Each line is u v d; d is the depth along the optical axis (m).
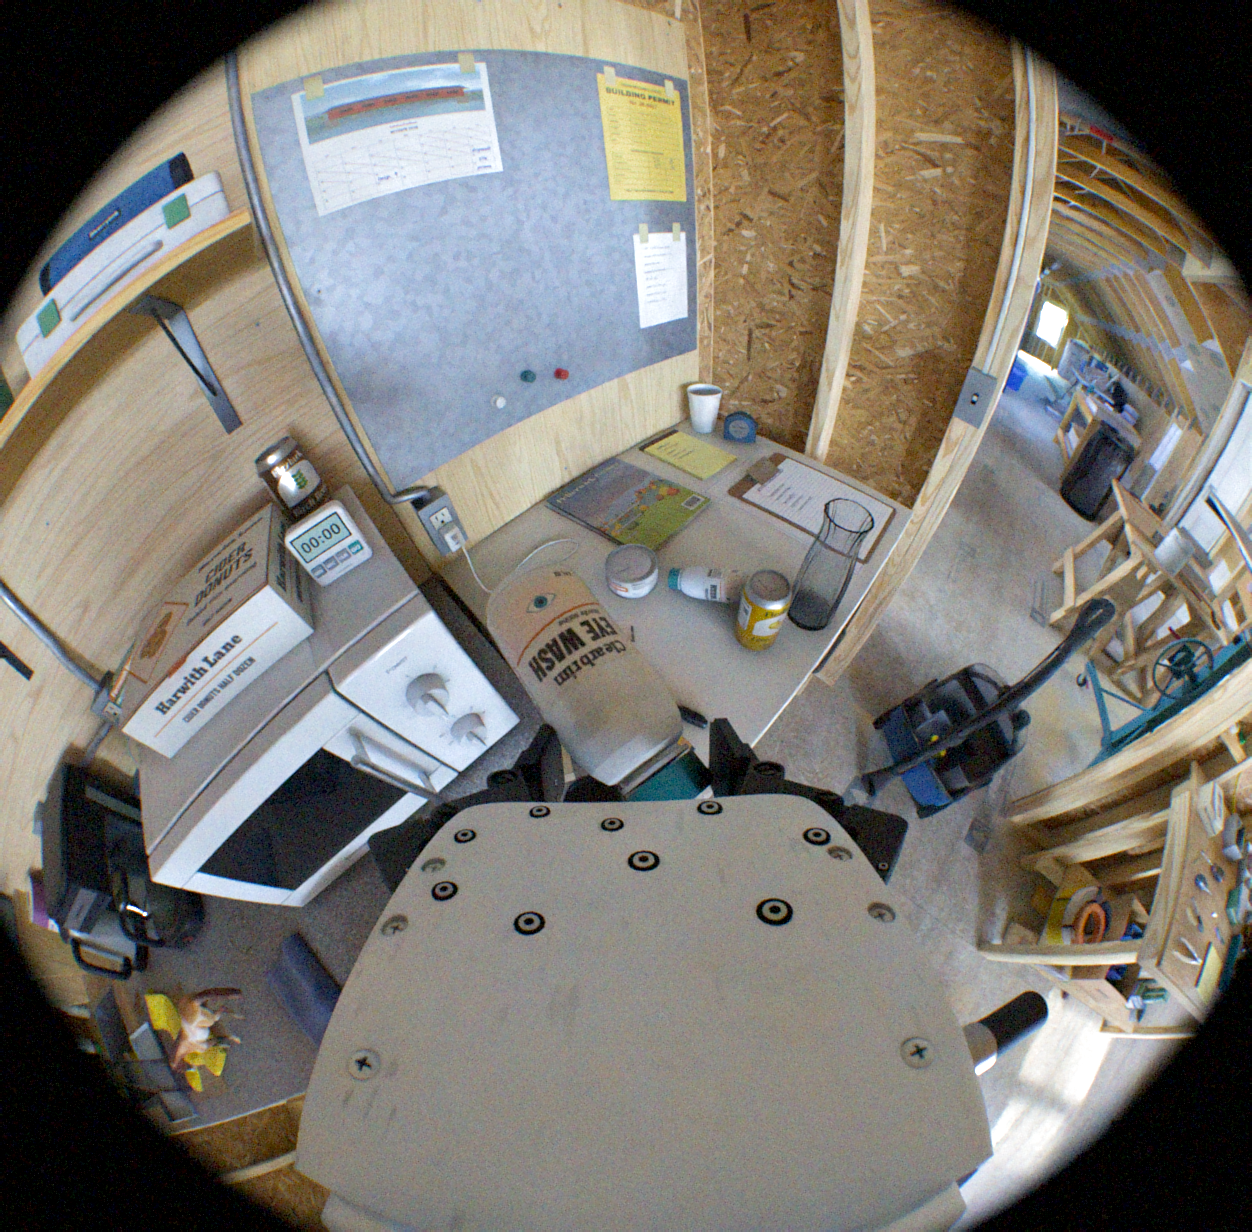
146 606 0.303
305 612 0.308
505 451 0.688
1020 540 1.878
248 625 0.253
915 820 1.117
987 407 0.488
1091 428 1.780
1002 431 2.816
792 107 0.318
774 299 0.755
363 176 0.218
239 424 0.320
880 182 0.370
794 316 0.755
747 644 0.552
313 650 0.296
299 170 0.154
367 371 0.421
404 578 0.337
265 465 0.312
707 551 0.695
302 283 0.274
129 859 0.251
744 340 0.902
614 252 0.548
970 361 0.525
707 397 0.851
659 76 0.270
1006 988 0.619
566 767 0.487
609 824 0.081
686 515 0.741
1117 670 1.180
